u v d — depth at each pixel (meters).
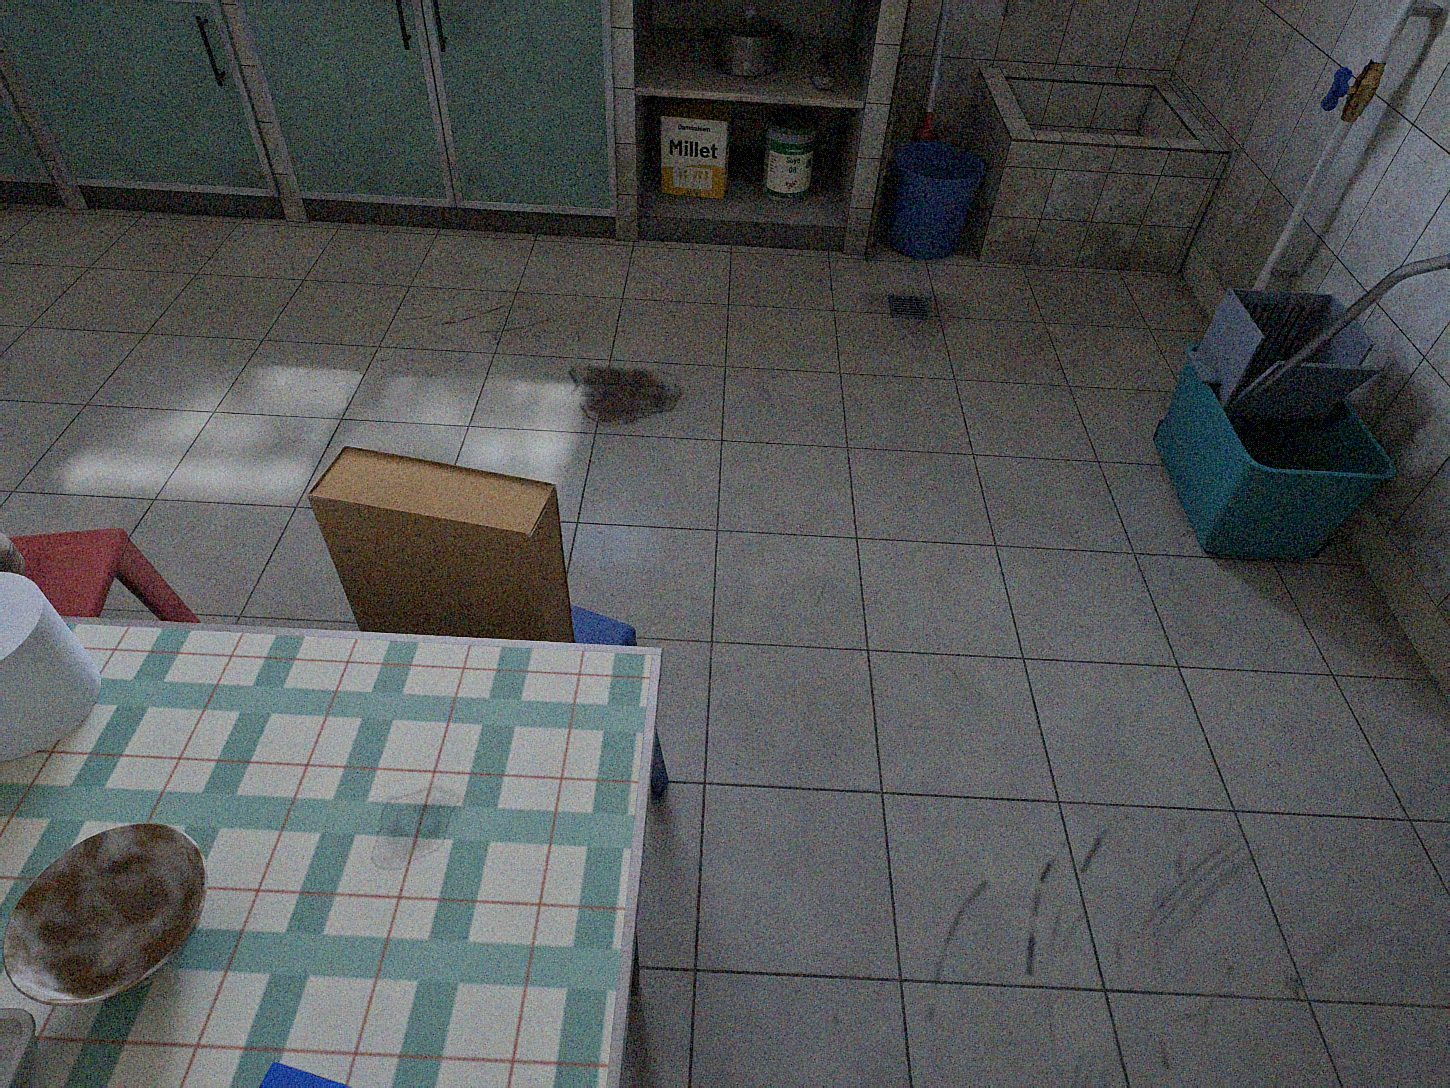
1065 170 2.609
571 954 0.625
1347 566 1.967
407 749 0.729
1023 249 2.785
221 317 2.423
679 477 2.067
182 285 2.522
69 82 2.501
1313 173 2.087
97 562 1.240
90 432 2.081
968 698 1.682
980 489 2.086
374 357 2.331
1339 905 1.440
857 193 2.676
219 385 2.222
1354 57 2.078
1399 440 1.877
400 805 0.695
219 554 1.842
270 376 2.256
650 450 2.128
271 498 1.960
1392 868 1.487
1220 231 2.605
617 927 0.639
